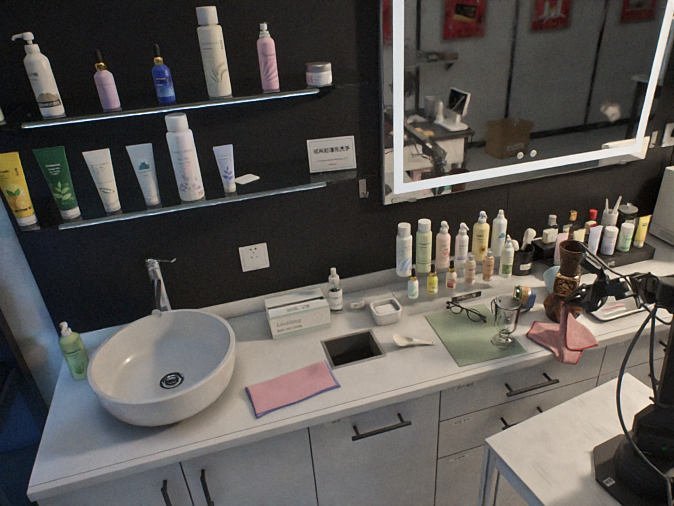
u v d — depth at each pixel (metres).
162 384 1.388
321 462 1.399
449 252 1.688
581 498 1.059
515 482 1.133
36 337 1.527
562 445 1.176
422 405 1.412
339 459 1.415
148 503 1.283
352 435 1.385
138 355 1.477
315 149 1.350
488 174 1.679
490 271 1.677
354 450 1.416
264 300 1.632
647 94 1.716
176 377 1.411
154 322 1.497
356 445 1.409
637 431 1.030
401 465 1.508
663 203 1.913
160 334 1.514
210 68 1.128
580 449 1.164
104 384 1.344
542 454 1.158
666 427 1.009
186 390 1.211
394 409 1.386
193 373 1.421
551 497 1.065
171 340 1.524
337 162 1.367
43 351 1.555
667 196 1.891
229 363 1.315
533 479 1.104
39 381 1.597
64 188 1.167
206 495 1.267
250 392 1.357
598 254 1.813
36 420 1.585
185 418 1.261
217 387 1.286
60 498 1.194
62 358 1.584
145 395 1.355
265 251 1.599
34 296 1.468
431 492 1.615
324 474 1.426
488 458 1.219
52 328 1.529
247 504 1.391
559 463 1.135
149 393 1.362
